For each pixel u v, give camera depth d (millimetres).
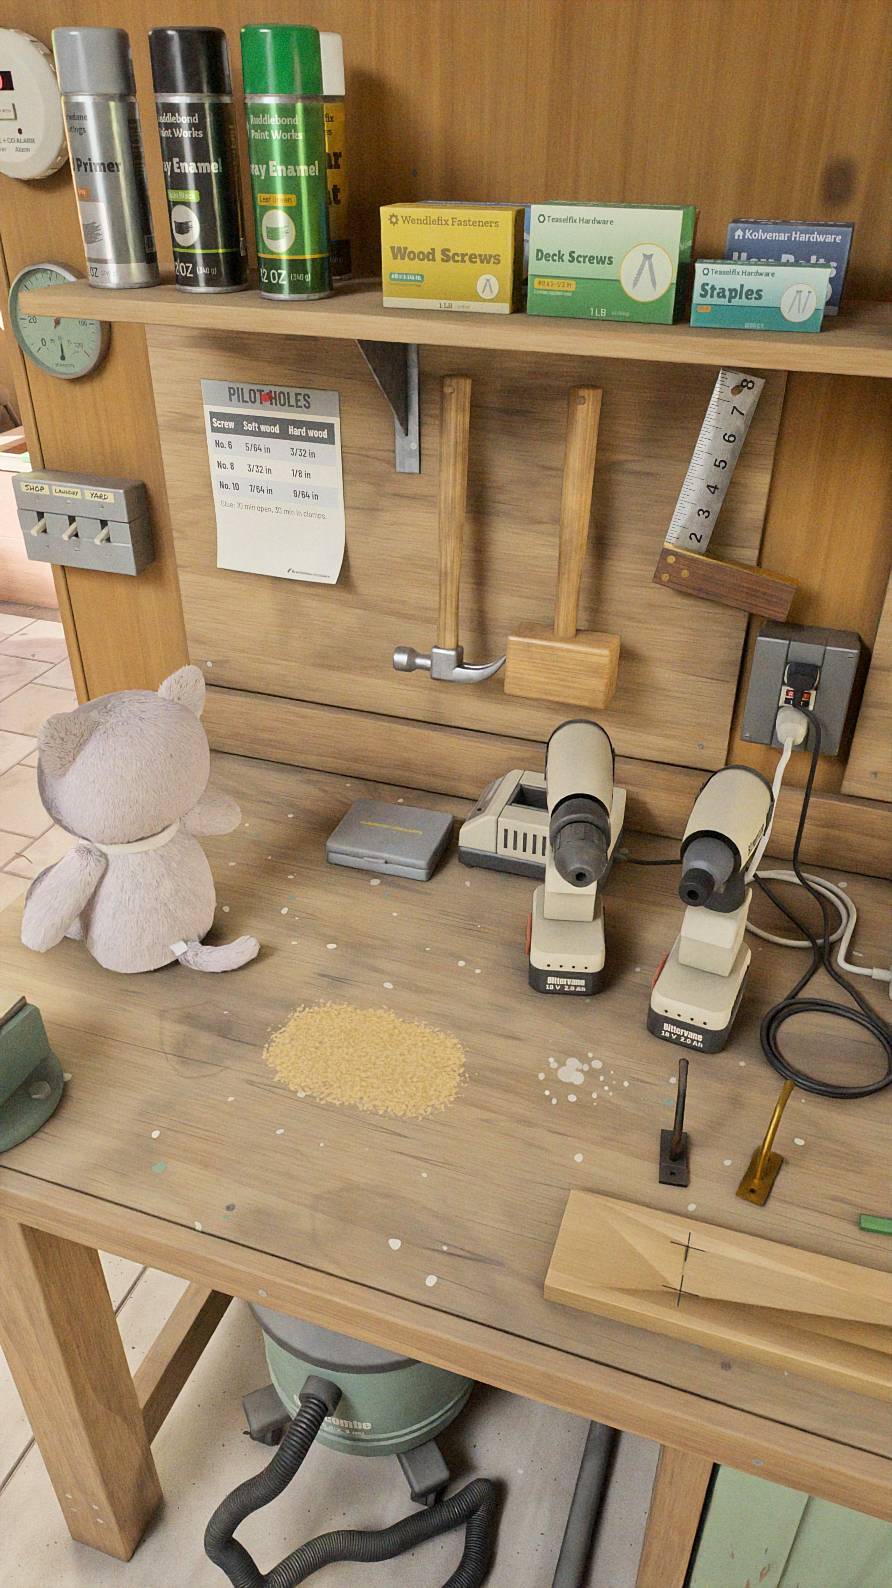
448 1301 808
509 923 1179
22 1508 1515
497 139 1029
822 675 1129
